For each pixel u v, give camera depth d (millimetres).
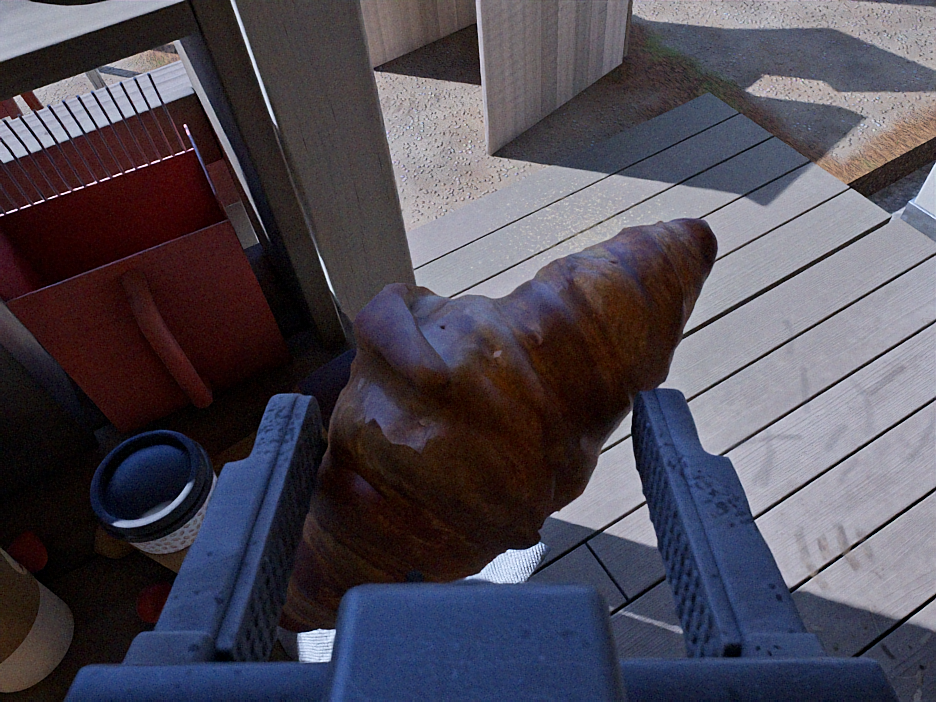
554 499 180
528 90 1840
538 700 74
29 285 480
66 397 532
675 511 145
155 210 522
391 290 183
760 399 1387
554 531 1261
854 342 1449
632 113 1938
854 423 1342
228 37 376
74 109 559
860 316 1486
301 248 495
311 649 428
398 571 173
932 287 1516
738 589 126
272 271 637
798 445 1324
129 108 519
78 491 520
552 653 78
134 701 98
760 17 2162
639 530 1251
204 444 536
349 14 542
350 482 175
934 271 1541
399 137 1953
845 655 1111
